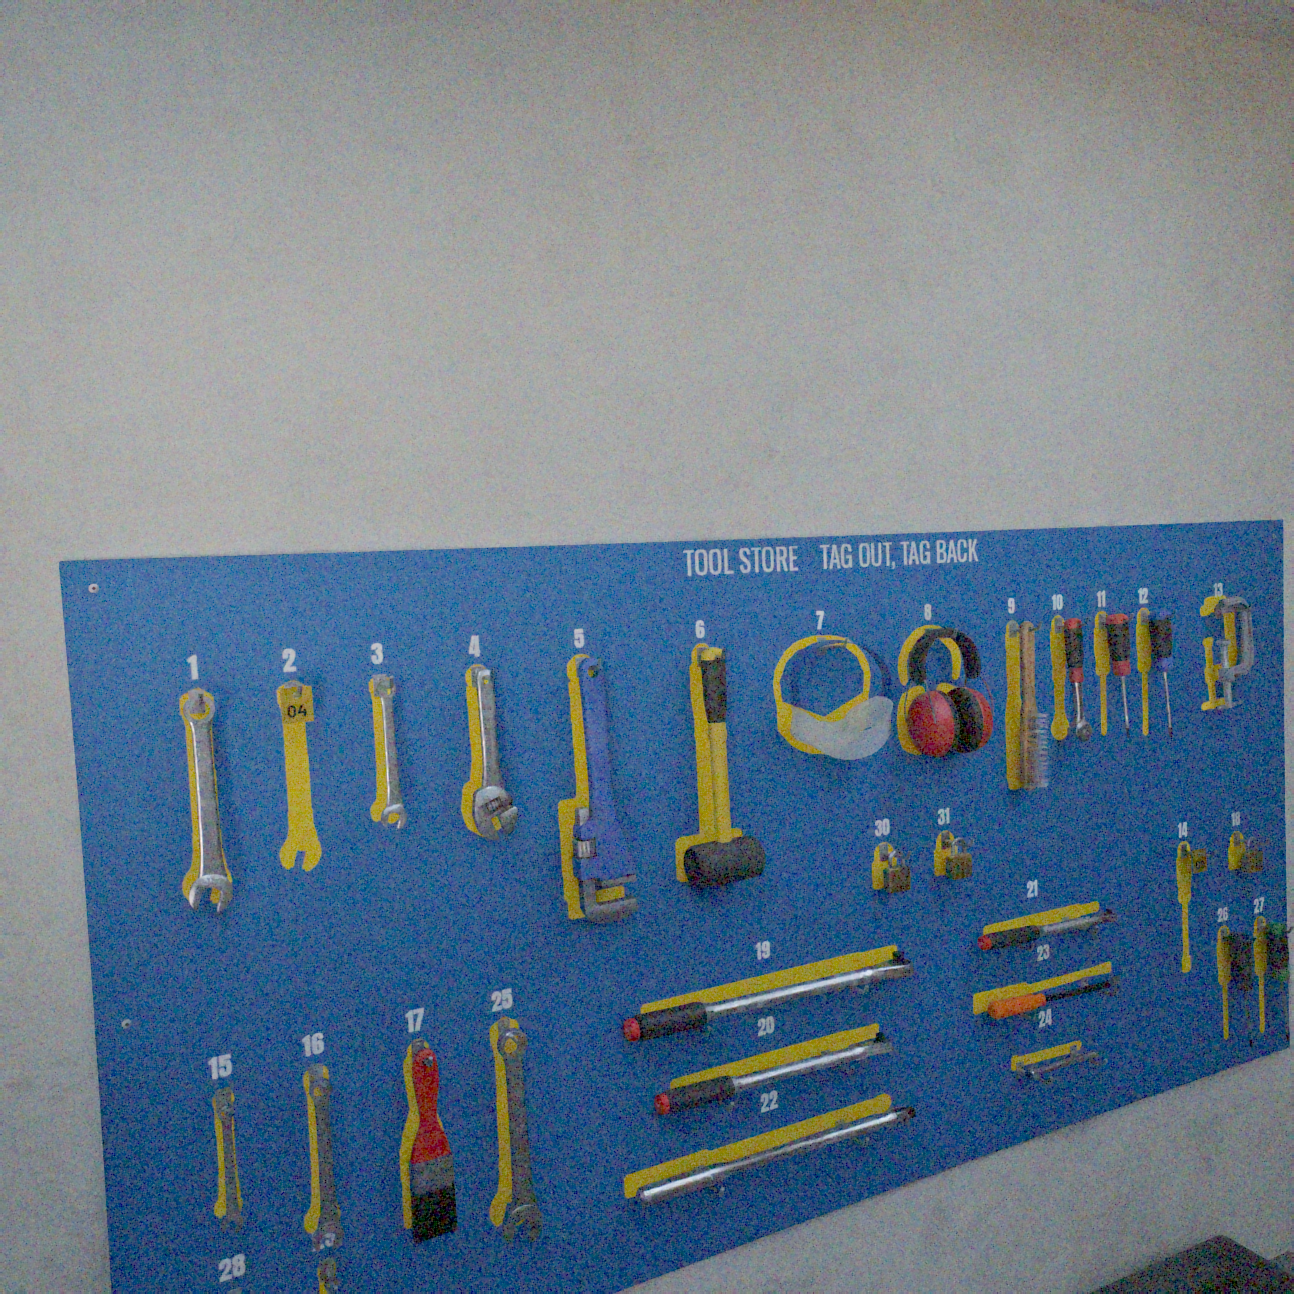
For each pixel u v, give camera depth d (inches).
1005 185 67.68
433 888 52.48
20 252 44.49
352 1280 51.59
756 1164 59.53
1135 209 72.78
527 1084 55.12
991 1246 70.84
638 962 57.67
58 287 45.11
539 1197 55.68
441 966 52.83
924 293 65.25
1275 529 79.56
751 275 59.83
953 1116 68.05
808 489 62.13
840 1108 64.08
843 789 63.26
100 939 46.16
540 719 54.59
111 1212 46.86
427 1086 51.20
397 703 51.31
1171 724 72.62
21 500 44.82
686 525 58.67
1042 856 70.61
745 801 60.27
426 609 51.75
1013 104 67.66
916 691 65.38
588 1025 56.51
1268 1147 83.06
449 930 52.93
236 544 48.51
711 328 58.85
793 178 60.77
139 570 46.19
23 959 45.57
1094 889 72.85
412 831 51.90
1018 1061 70.33
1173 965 76.61
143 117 46.27
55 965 46.10
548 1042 55.54
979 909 68.36
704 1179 57.95
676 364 57.99
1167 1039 76.61
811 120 61.14
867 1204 66.16
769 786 60.94
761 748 60.60
